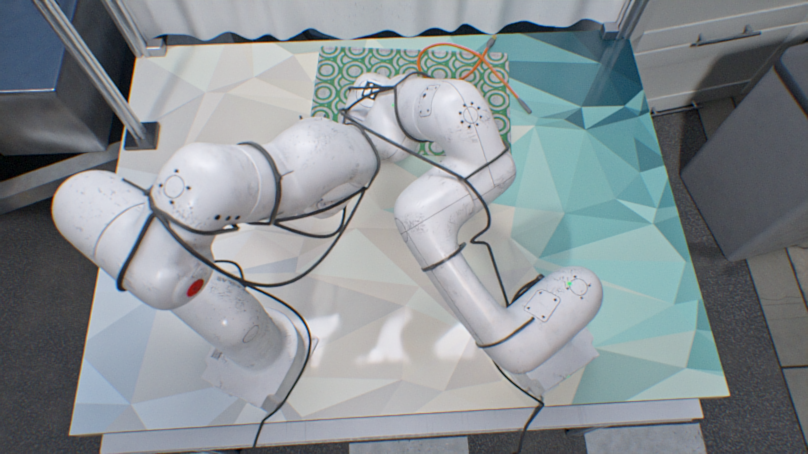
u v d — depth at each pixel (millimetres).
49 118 1409
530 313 706
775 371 1819
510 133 1147
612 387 946
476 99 686
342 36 1240
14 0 1419
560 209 1081
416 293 1009
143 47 1192
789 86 1525
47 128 1445
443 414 928
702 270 1959
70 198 543
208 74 1205
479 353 967
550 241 1054
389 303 1001
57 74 1328
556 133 1152
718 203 1926
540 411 931
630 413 932
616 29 1232
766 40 1963
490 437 1728
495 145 704
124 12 1107
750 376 1812
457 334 980
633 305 1004
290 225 1062
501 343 688
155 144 1121
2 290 1905
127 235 523
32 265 1942
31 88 1310
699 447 1723
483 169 704
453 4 1192
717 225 1960
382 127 781
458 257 687
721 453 1717
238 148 556
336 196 713
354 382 945
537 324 698
